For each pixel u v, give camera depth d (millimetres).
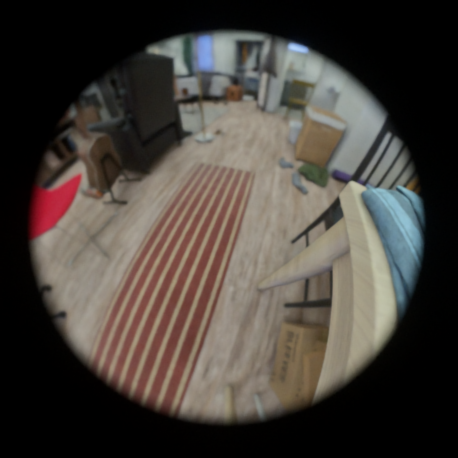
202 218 997
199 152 1517
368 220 112
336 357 106
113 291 695
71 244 841
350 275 147
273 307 692
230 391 421
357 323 79
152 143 1159
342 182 1334
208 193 1135
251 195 1139
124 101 685
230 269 809
